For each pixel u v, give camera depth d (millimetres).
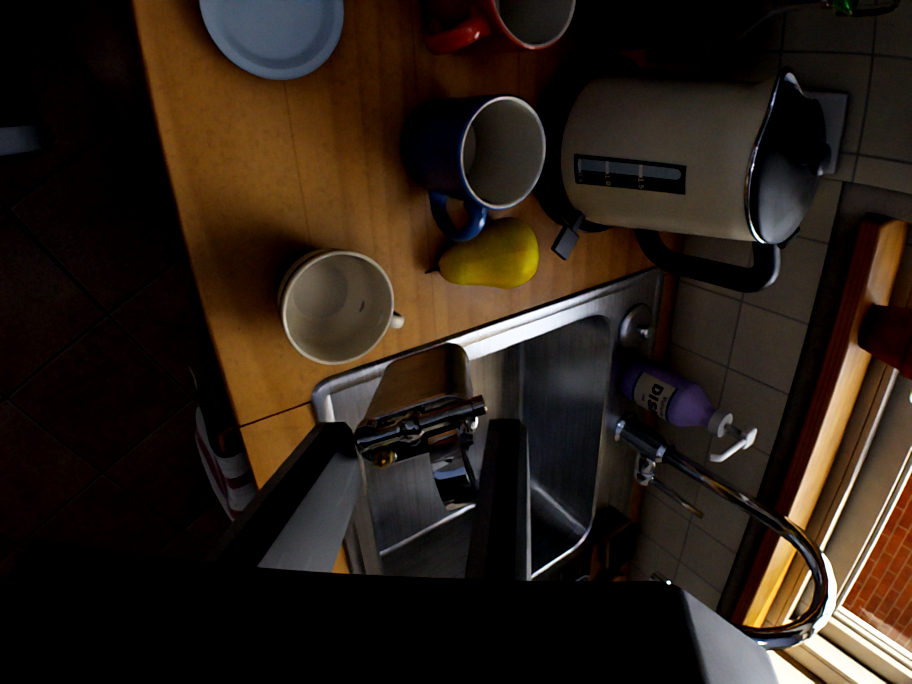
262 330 409
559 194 502
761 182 342
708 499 773
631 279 647
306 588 59
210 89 326
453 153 348
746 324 641
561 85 461
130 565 64
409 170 419
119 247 1074
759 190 345
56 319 1049
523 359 843
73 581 61
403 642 51
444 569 802
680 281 711
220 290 379
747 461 694
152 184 1068
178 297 1184
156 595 59
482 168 439
